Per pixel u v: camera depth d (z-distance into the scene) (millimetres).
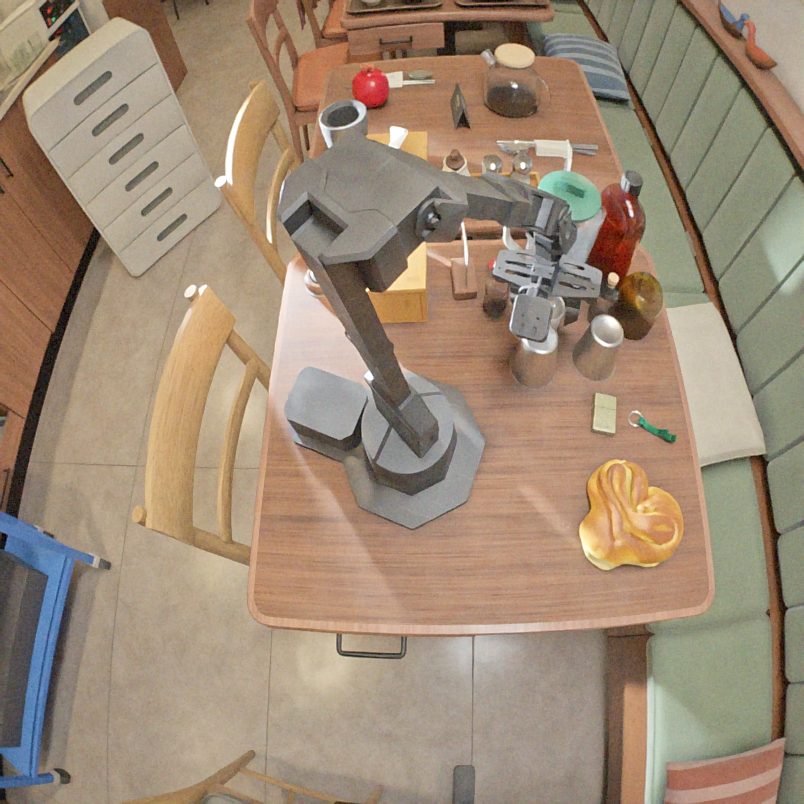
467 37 2368
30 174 1474
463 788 1064
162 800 664
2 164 1299
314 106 1524
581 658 1187
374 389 533
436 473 625
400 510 655
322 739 1181
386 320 773
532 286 566
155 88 1407
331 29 1728
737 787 568
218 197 1945
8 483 1454
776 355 811
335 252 271
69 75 1162
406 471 598
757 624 763
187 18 3092
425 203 278
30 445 1637
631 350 715
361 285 321
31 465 1619
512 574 614
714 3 894
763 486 874
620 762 923
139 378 1699
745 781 570
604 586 591
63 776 1107
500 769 1102
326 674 1251
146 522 636
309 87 1541
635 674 915
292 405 682
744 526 843
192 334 770
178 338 746
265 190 2000
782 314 782
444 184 310
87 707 1248
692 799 592
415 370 743
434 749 1144
